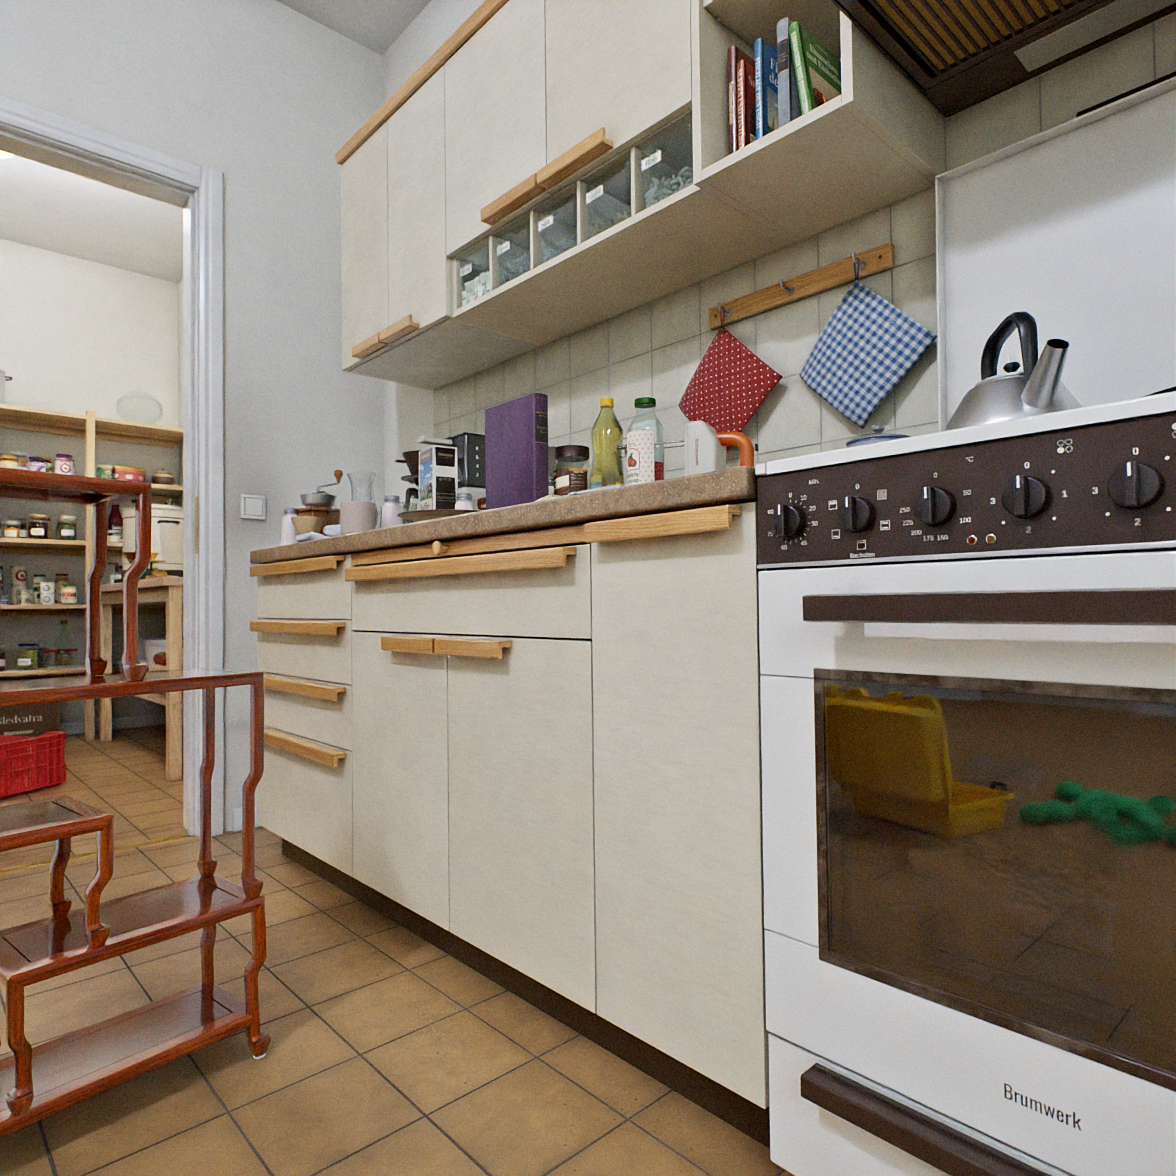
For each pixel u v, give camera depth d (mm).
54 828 1000
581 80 1559
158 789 3031
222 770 2425
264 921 1217
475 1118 1061
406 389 2734
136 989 1433
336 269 2741
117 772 3359
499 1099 1101
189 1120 1063
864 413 1411
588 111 1543
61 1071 1062
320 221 2705
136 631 1094
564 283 1746
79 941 1060
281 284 2606
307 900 1860
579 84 1564
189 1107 1091
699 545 997
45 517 4177
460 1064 1186
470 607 1386
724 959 964
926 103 1295
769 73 1329
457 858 1413
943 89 1268
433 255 1978
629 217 1511
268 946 1609
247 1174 960
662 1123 1046
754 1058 930
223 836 2393
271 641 2098
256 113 2562
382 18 2701
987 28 1139
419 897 1512
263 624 2061
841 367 1439
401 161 2104
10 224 4106
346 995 1402
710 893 981
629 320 1913
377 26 2738
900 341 1362
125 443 4652
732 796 956
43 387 4379
